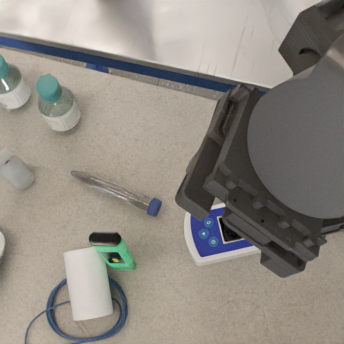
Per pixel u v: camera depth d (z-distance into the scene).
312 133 0.196
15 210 0.644
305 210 0.211
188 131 0.672
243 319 0.590
